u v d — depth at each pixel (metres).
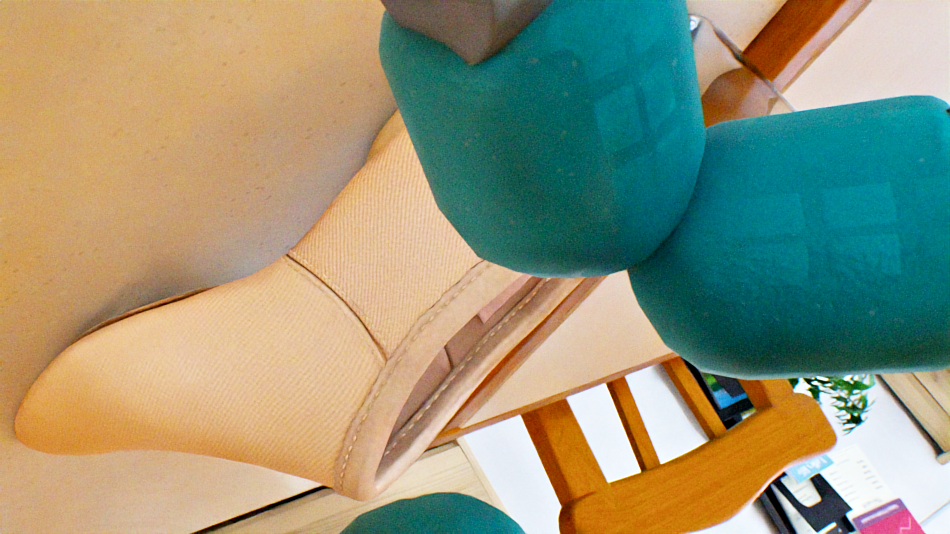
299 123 0.260
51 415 0.294
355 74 0.254
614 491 0.900
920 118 0.075
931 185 0.071
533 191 0.072
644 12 0.066
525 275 0.281
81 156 0.227
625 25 0.065
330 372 0.254
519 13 0.061
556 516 2.693
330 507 2.368
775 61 0.365
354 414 0.254
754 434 1.028
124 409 0.278
